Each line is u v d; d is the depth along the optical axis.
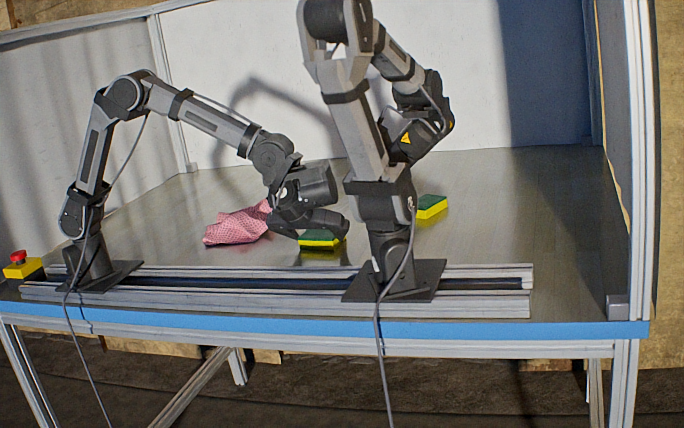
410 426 1.923
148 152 1.847
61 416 2.197
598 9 1.329
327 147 1.845
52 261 1.360
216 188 1.736
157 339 1.059
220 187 1.740
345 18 0.712
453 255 1.062
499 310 0.836
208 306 0.992
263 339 0.990
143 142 1.826
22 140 1.357
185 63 1.878
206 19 1.804
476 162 1.578
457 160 1.622
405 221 0.859
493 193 1.332
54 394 2.358
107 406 2.242
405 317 0.885
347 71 0.731
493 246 1.070
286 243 1.240
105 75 1.654
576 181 1.323
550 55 1.547
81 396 2.327
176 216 1.540
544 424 1.812
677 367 1.911
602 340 0.801
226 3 1.764
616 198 1.189
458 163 1.593
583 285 0.883
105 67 1.652
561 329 0.803
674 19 1.533
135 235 1.445
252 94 1.851
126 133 1.749
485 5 1.550
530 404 1.905
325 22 0.728
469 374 2.125
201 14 1.802
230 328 0.979
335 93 0.752
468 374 2.126
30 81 1.374
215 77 1.869
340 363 2.328
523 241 1.069
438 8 1.590
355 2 0.710
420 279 0.902
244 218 1.312
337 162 1.794
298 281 1.029
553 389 1.954
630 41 0.643
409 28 1.637
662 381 1.862
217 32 1.810
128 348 2.629
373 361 2.304
